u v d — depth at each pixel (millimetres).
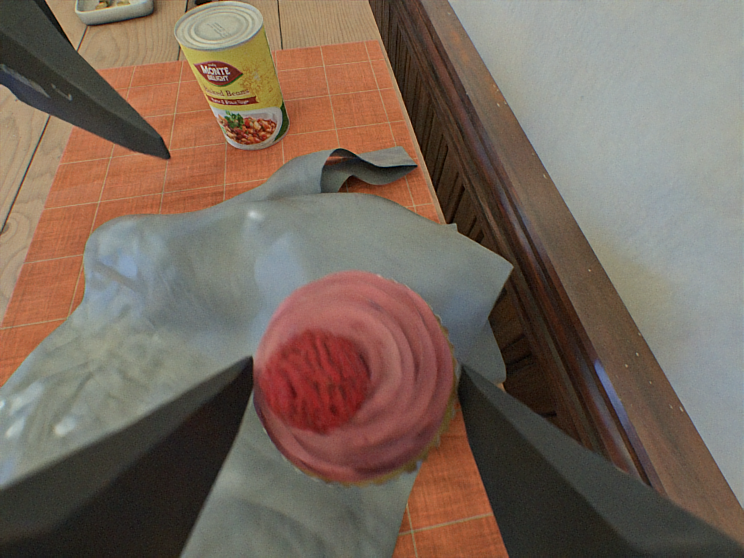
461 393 97
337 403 57
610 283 226
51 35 91
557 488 56
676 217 176
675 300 184
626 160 200
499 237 328
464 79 339
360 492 195
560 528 55
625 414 192
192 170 331
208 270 224
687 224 171
